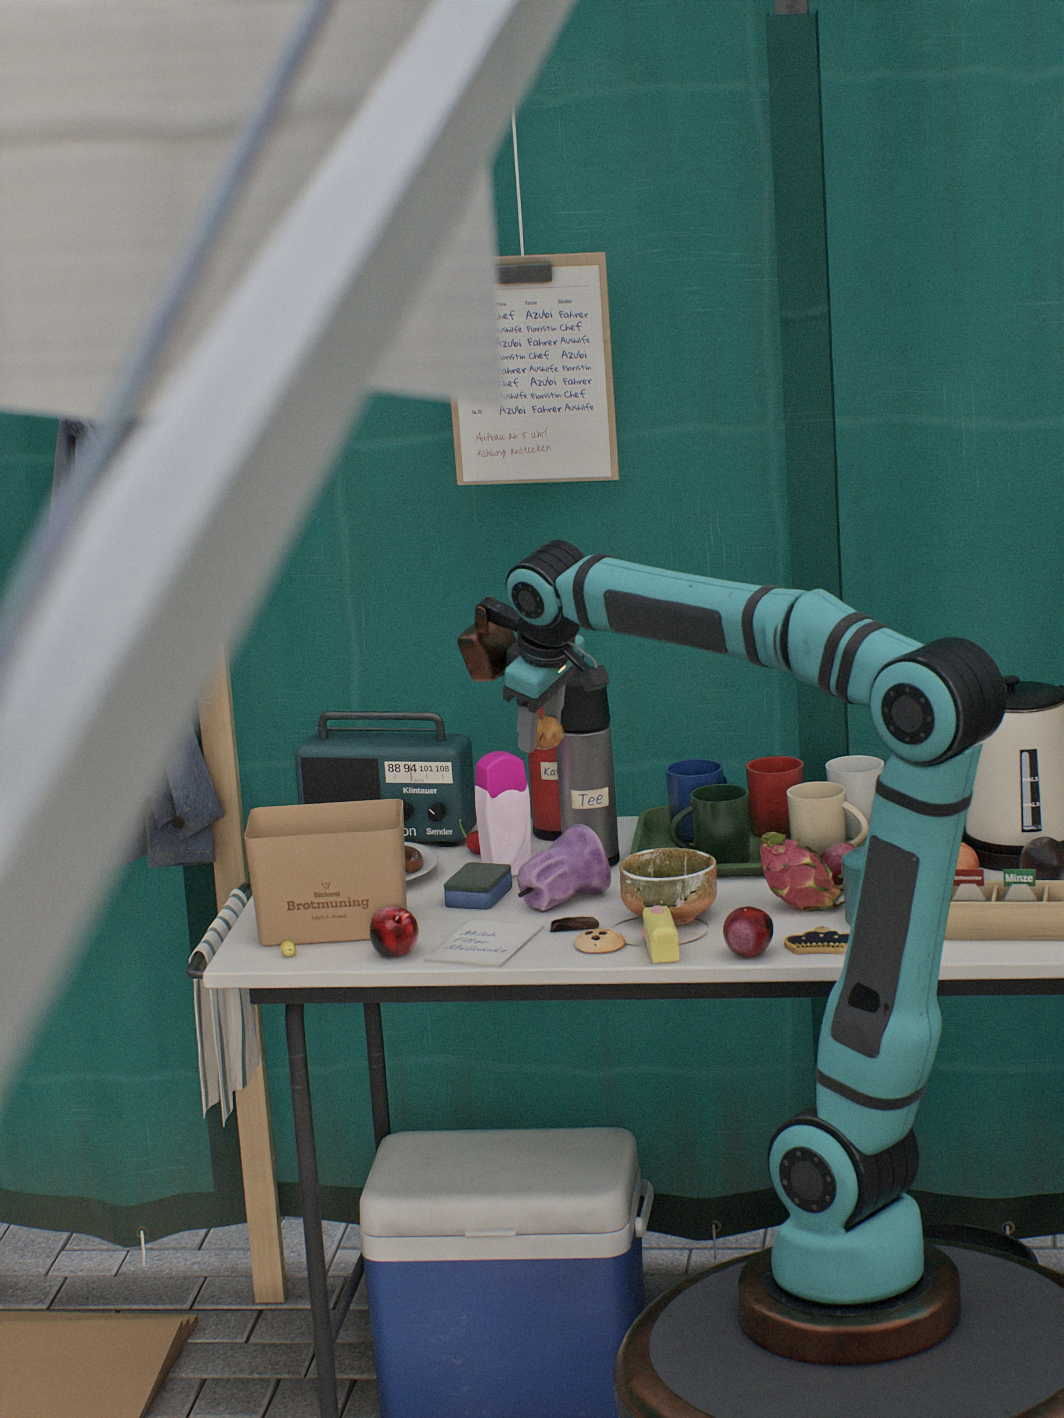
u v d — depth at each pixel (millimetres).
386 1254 4841
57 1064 5405
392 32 1508
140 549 822
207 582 843
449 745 4889
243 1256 5491
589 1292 4830
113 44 1525
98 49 1527
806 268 4826
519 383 4945
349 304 1018
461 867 4839
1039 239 4849
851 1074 4007
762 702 5112
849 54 4849
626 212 4916
